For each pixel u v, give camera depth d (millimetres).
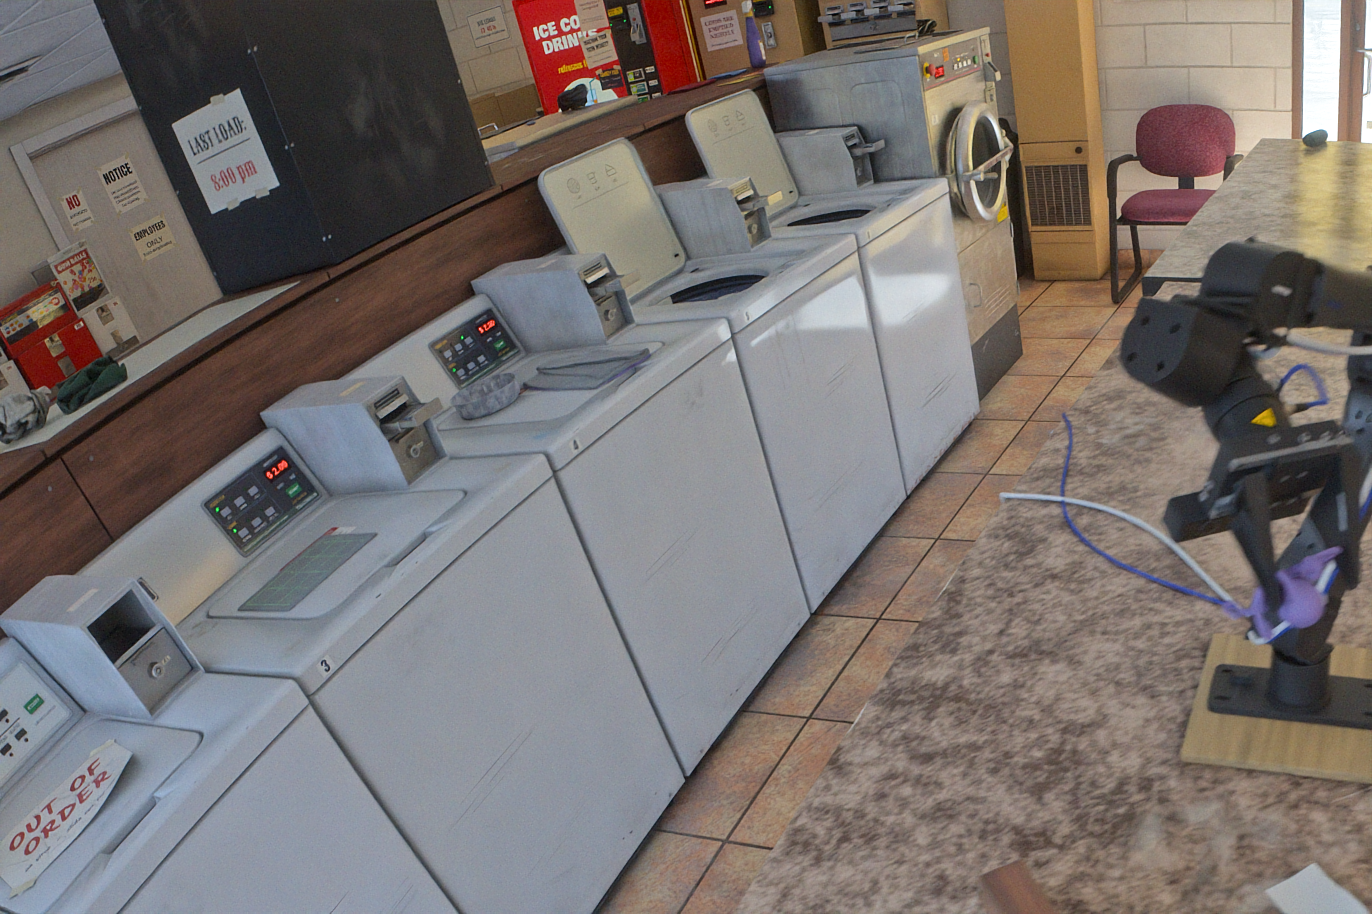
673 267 2600
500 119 4538
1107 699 1141
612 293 2174
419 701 1619
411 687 1596
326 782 1446
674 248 2593
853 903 975
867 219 2705
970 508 3264
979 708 1148
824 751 2522
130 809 1190
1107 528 1384
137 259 3963
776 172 2946
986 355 3801
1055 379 3938
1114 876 972
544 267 2081
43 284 3354
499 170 2310
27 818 1214
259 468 1672
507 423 1920
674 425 2116
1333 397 1634
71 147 3384
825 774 1098
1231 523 760
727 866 2293
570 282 2063
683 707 2375
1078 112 4150
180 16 1314
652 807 2329
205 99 1457
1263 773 1047
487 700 1776
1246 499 730
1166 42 3995
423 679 1618
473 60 4576
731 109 2718
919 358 3147
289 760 1370
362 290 1843
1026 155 4365
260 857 1346
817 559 2829
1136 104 4256
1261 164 2900
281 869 1387
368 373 1870
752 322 2294
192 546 1565
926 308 3113
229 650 1447
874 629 2850
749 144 2814
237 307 1687
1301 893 940
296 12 1419
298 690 1361
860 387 2843
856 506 2975
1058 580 1306
